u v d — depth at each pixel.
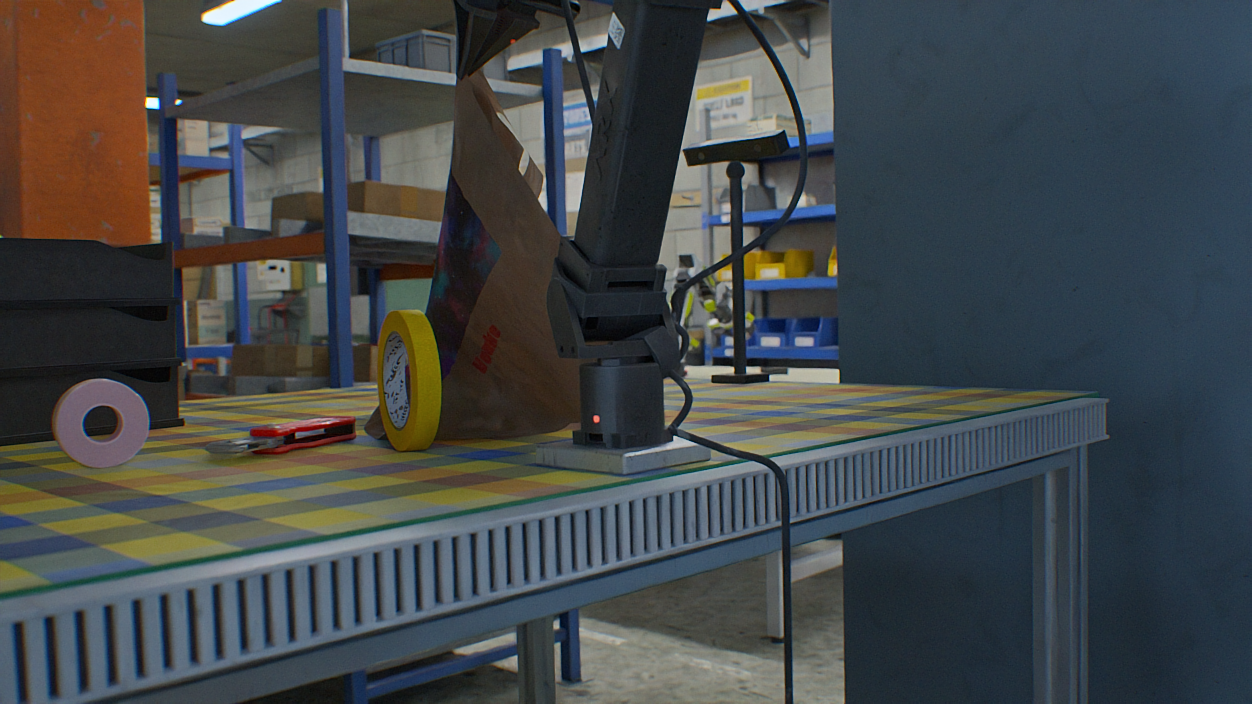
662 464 0.805
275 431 0.941
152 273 1.186
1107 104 1.564
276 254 2.792
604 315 0.822
